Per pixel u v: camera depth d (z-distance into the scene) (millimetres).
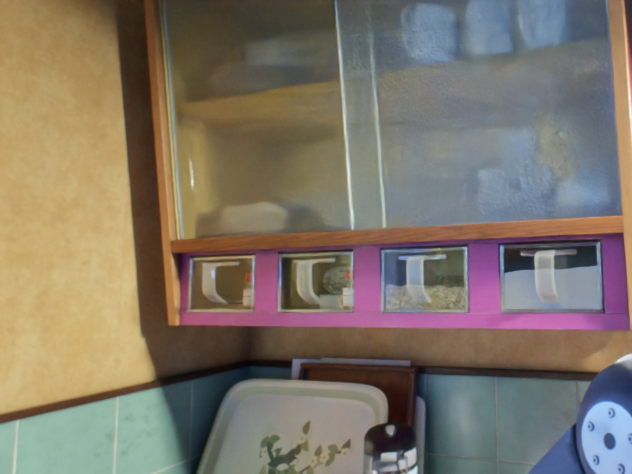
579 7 742
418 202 830
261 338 1256
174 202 995
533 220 768
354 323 871
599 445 293
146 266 1039
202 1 966
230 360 1209
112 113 996
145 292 1034
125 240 1004
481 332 1084
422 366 1106
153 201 1061
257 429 1100
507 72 778
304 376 1166
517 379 1043
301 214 912
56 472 867
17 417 818
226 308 1069
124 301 995
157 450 1028
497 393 1053
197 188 985
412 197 833
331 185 892
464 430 1067
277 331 1243
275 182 927
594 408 300
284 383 1118
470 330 1092
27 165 863
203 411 1127
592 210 745
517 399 1039
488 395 1059
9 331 827
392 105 839
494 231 784
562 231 752
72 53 937
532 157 770
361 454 1008
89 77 961
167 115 994
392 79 837
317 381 1097
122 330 988
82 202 937
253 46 933
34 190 870
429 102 819
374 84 848
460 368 1077
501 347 1067
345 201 884
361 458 1004
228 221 963
